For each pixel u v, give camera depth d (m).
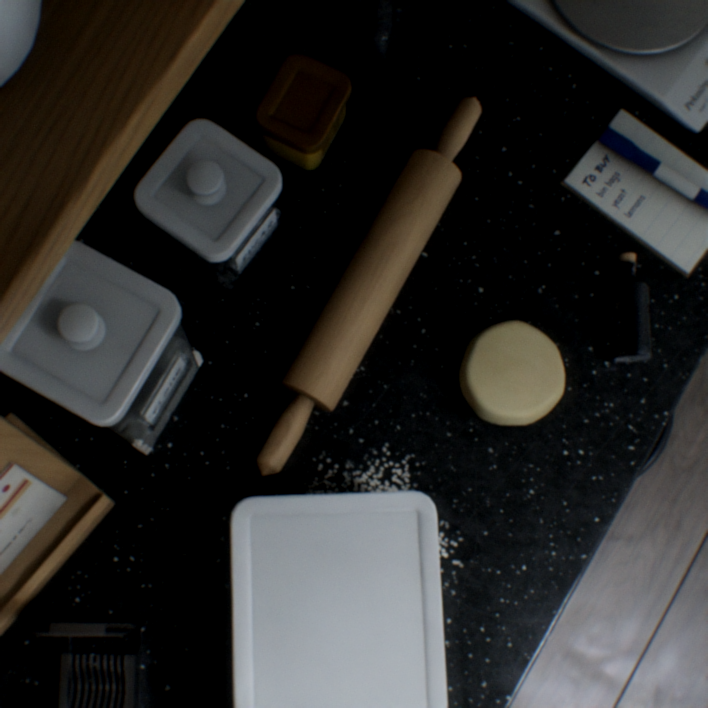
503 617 0.973
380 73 1.091
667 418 1.018
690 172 1.066
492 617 0.972
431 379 1.021
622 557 1.886
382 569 0.884
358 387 1.018
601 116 1.086
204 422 1.007
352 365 0.982
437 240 1.052
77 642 0.960
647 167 1.050
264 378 1.018
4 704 0.947
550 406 0.981
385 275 0.989
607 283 1.046
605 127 1.081
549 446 1.009
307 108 1.008
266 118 1.002
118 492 0.991
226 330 1.028
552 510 0.995
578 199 1.065
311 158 1.029
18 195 0.495
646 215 1.055
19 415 1.005
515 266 1.048
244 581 0.877
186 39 0.514
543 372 0.978
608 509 0.996
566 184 1.064
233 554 0.882
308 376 0.965
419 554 0.887
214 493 0.993
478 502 0.996
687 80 1.073
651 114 1.087
